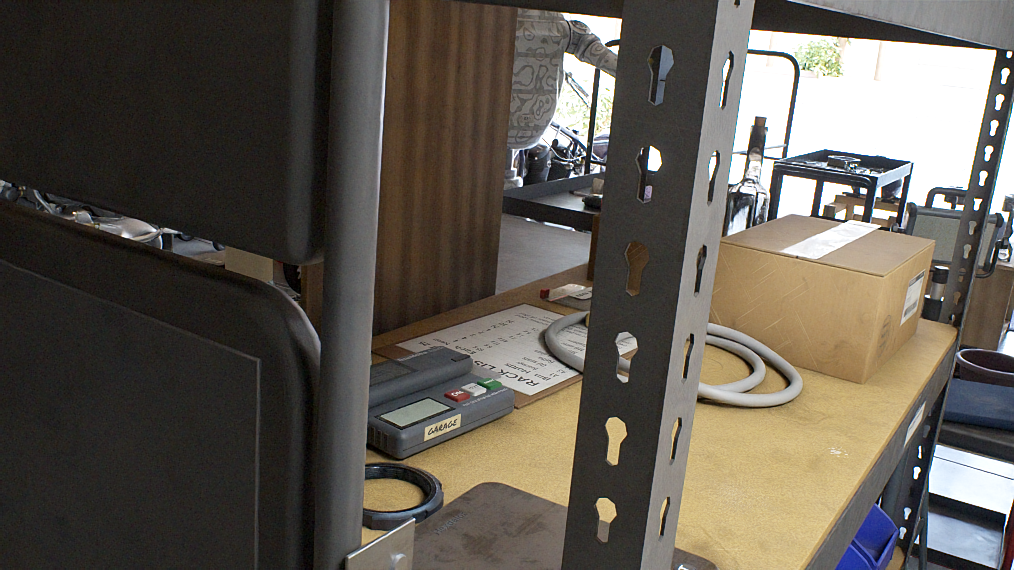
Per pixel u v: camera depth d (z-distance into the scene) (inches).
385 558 16.80
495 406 36.89
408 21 47.86
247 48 14.63
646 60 13.67
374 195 14.56
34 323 20.04
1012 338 177.08
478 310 51.78
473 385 37.41
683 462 16.09
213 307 16.50
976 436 86.62
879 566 54.03
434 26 49.70
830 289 45.08
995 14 38.22
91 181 17.72
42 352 20.06
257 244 15.35
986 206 54.08
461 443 35.42
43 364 20.13
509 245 75.80
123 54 16.47
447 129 52.69
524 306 52.58
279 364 15.77
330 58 14.38
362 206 14.43
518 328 48.72
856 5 19.38
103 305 18.36
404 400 35.81
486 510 29.33
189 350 17.00
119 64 16.59
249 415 16.33
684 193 13.73
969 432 86.99
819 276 45.29
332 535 15.91
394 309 52.29
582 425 15.57
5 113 19.09
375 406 35.05
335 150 14.20
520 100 121.32
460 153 54.26
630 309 14.62
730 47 13.64
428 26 49.28
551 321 50.31
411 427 33.56
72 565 21.00
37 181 18.88
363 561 16.25
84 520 20.31
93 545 20.28
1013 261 161.48
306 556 16.75
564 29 123.95
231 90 15.01
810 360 46.33
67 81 17.61
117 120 16.91
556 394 40.87
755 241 48.35
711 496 32.84
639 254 57.52
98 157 17.45
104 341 18.57
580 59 126.06
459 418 35.22
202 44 15.22
